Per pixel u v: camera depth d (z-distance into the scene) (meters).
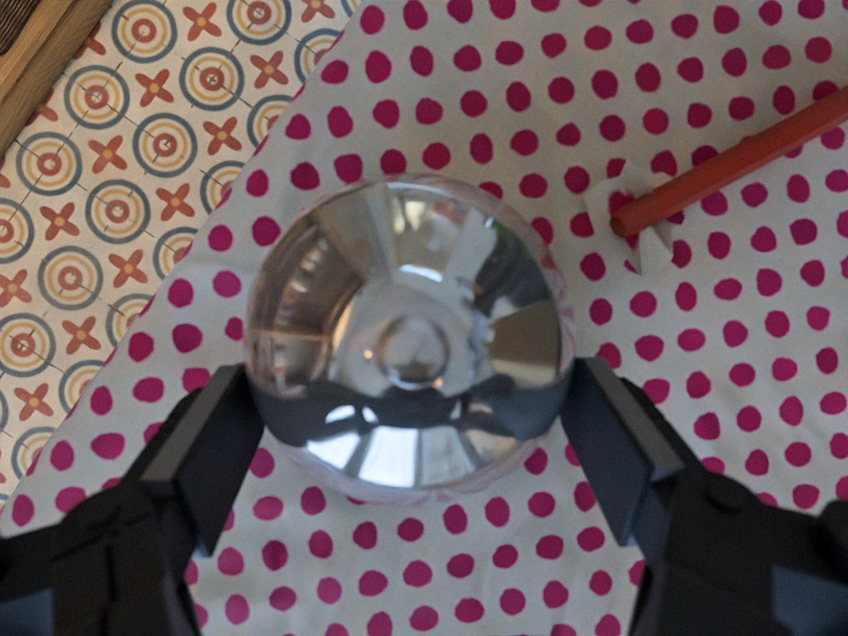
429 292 0.071
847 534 0.059
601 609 0.124
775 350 0.125
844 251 0.125
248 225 0.119
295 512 0.121
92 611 0.051
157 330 0.119
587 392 0.094
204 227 0.122
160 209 1.026
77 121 1.019
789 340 0.125
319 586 0.122
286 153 0.119
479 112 0.122
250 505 0.121
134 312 1.026
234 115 1.028
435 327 0.060
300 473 0.121
